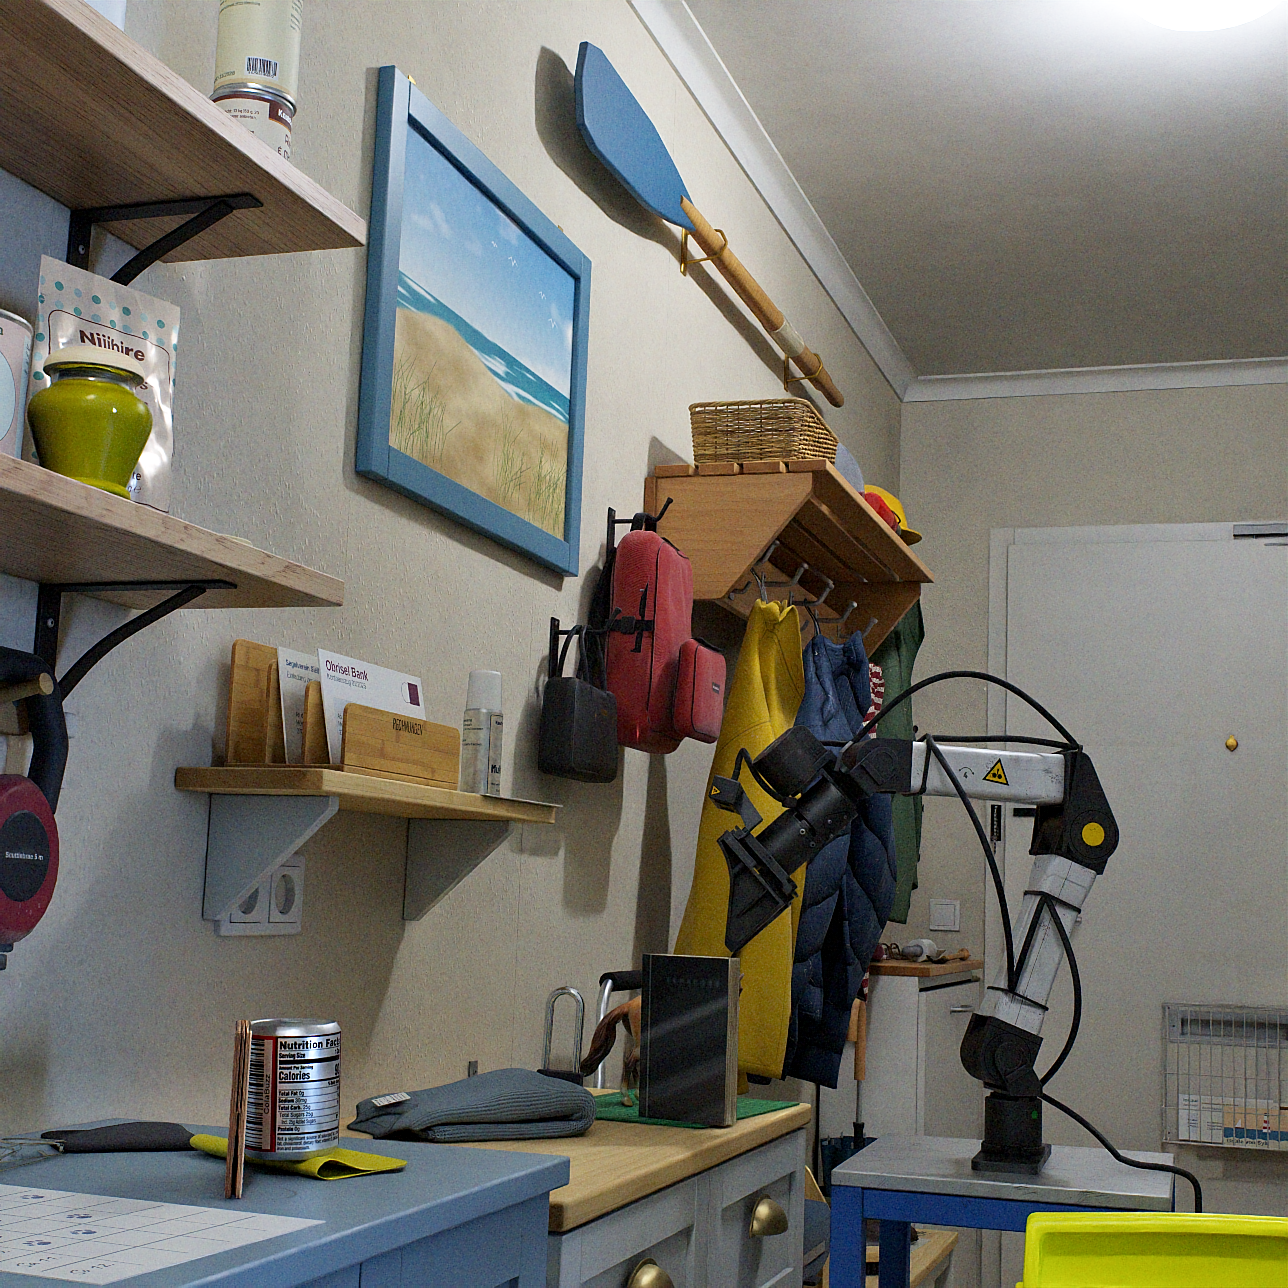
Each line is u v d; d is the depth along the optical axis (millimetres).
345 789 1630
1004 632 4842
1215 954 4541
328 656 1712
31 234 1455
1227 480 4734
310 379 1884
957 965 4288
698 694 2602
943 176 3617
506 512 2317
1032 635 4794
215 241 1563
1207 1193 4468
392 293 2015
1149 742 4663
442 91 2197
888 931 4800
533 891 2451
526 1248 1360
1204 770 4611
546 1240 1398
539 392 2454
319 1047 1269
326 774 1597
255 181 1426
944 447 4981
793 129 3424
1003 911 1924
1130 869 4633
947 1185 1876
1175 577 4701
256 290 1783
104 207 1492
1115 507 4814
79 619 1510
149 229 1540
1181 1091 4520
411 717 1781
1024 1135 2003
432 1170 1315
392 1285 1150
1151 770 4651
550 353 2494
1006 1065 2002
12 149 1382
